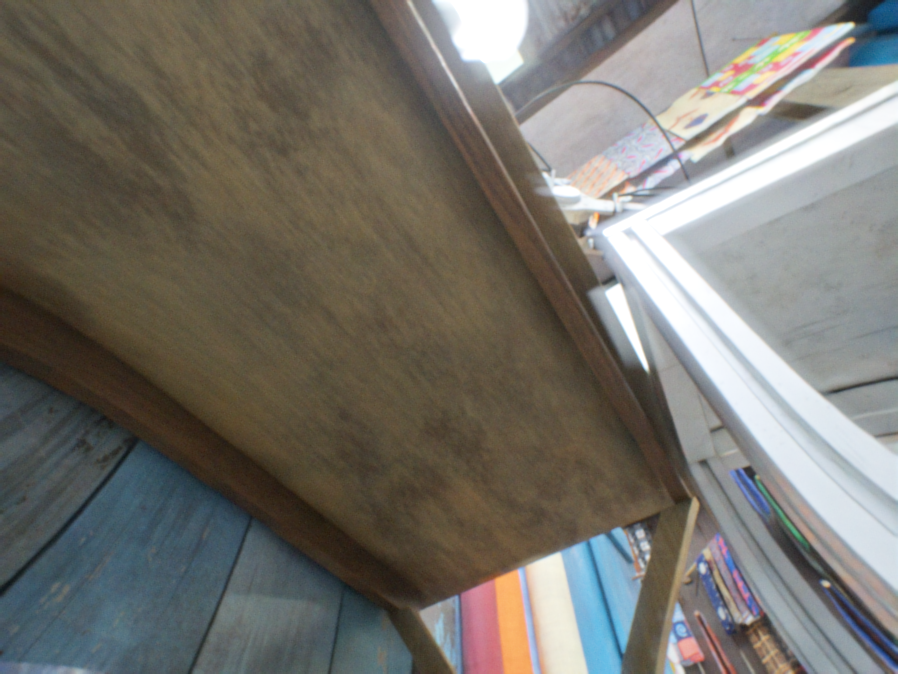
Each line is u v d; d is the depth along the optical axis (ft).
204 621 1.919
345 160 1.527
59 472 1.762
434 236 1.671
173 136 1.482
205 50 1.364
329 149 1.509
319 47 1.360
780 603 1.535
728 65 7.634
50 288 1.757
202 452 2.040
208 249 1.682
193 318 1.833
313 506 2.451
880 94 1.403
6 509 1.641
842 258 1.620
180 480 2.095
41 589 1.618
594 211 2.131
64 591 1.648
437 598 2.949
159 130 1.473
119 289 1.761
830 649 1.468
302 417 2.120
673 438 2.065
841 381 1.904
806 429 0.819
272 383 2.012
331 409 2.098
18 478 1.686
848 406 1.870
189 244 1.671
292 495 2.367
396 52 1.370
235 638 1.993
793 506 0.808
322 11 1.316
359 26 1.335
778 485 0.838
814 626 1.502
